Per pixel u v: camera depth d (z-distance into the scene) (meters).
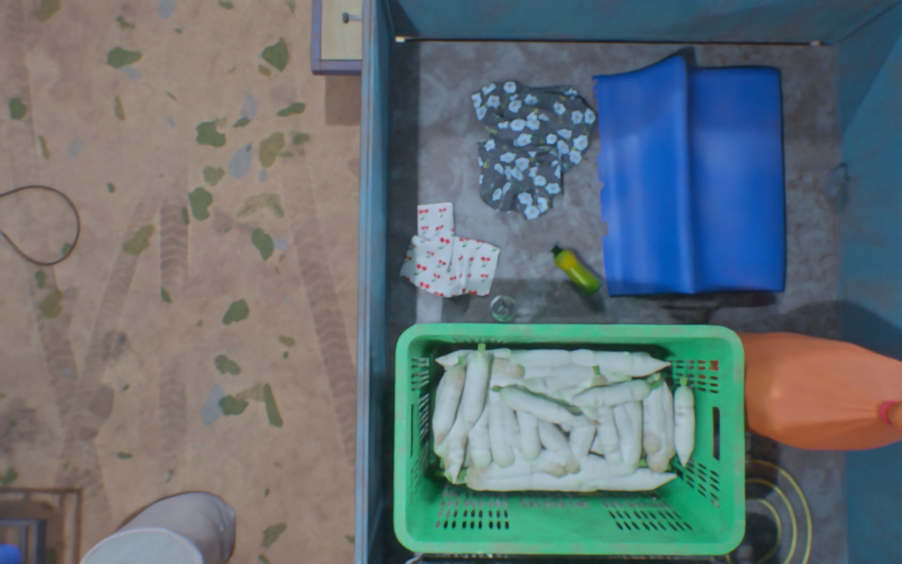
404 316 1.587
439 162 1.603
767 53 1.612
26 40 2.334
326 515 2.257
